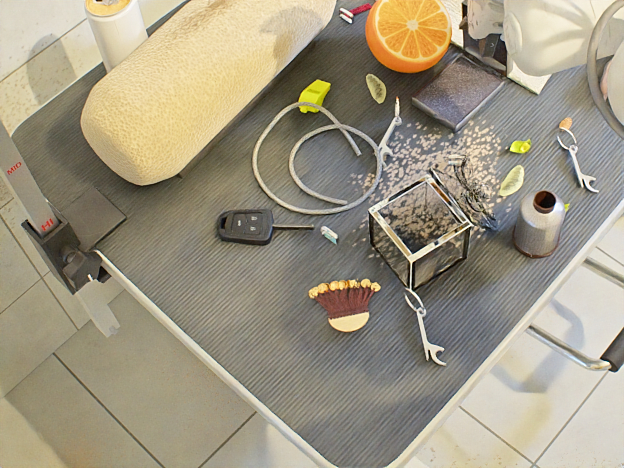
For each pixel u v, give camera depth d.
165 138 0.893
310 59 1.082
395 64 1.020
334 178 0.981
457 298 0.897
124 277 0.909
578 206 0.962
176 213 0.953
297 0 0.994
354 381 0.844
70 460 1.390
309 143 1.009
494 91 1.039
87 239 0.925
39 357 1.476
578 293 1.584
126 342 1.519
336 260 0.922
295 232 0.941
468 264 0.920
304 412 0.825
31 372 1.480
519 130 1.021
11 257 1.283
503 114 1.035
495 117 1.032
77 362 1.494
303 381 0.843
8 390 1.452
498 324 0.880
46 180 0.976
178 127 0.902
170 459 1.398
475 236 0.939
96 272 0.903
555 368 1.500
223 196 0.966
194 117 0.915
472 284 0.906
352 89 1.055
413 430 0.816
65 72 1.173
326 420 0.821
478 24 0.878
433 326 0.879
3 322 1.347
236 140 1.010
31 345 1.439
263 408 0.830
